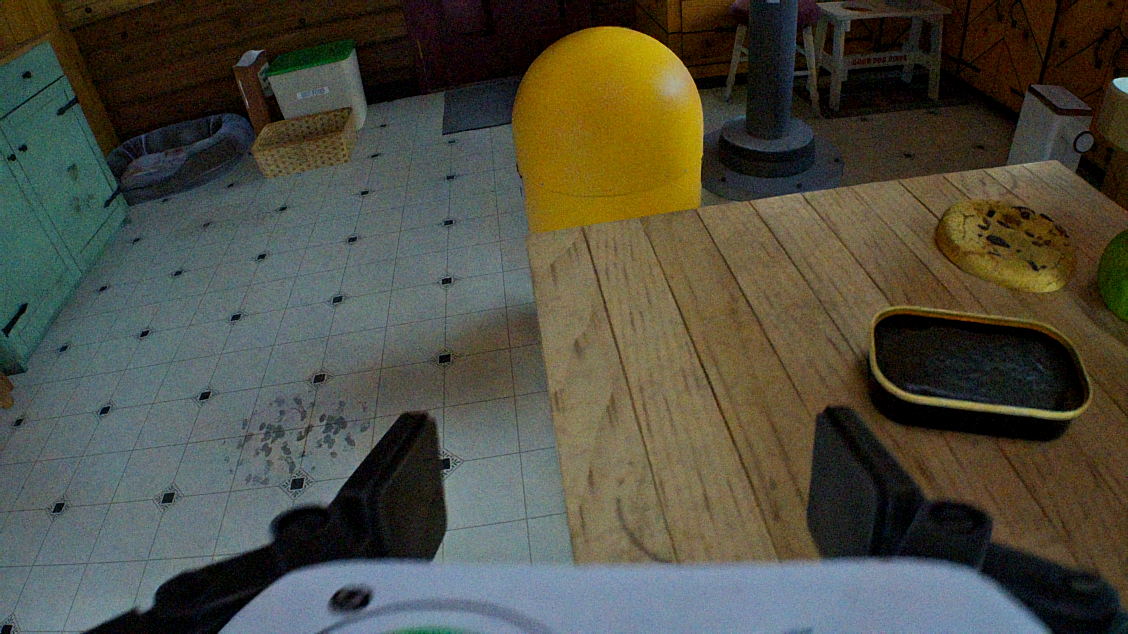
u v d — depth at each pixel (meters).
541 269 0.397
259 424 1.504
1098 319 0.300
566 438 0.292
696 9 2.466
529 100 1.157
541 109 1.132
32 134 1.908
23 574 1.191
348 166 2.613
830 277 0.358
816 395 0.292
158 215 2.533
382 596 0.071
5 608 1.122
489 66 3.132
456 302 1.792
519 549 1.174
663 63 1.119
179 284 2.066
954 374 0.266
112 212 2.366
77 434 1.537
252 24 2.854
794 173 2.032
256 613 0.068
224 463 1.415
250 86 2.735
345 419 1.488
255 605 0.070
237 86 3.029
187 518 1.296
